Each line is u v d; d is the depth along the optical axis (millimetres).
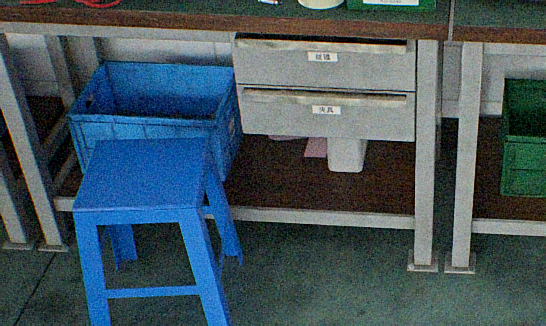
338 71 2197
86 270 2188
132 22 2125
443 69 2871
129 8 2113
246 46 2131
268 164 2701
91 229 2120
